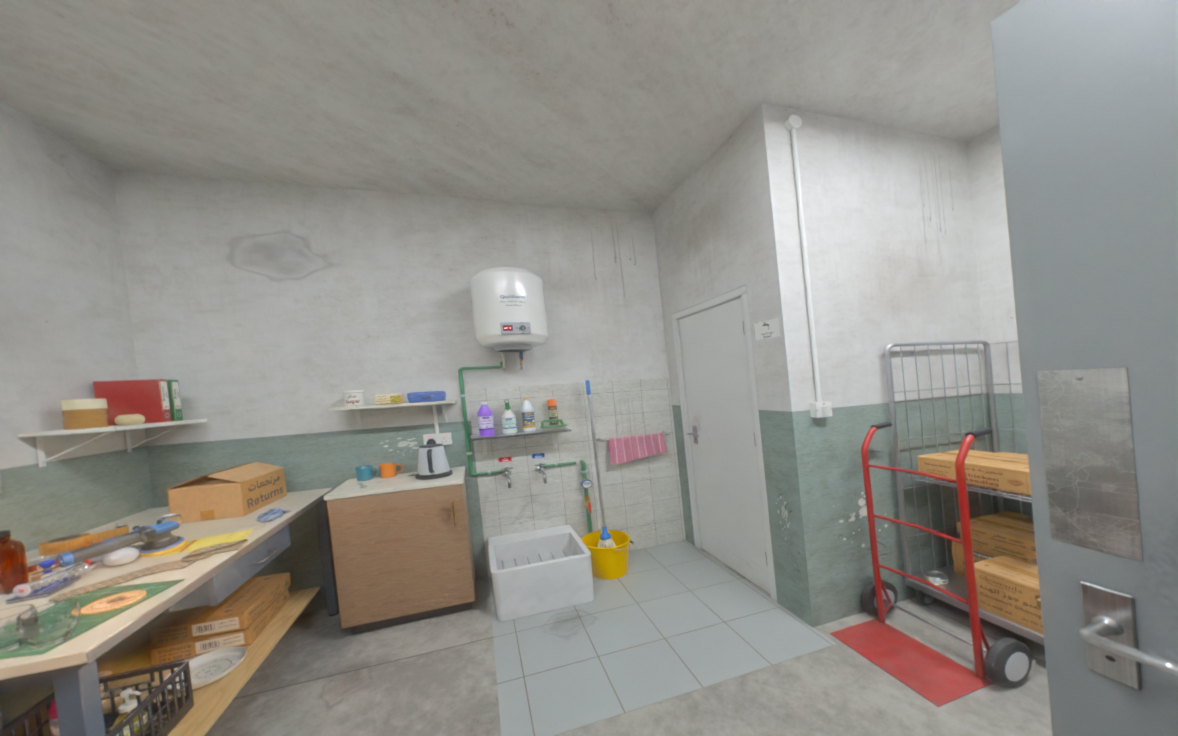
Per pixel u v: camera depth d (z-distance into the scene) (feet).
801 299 5.665
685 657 5.174
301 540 6.809
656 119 5.731
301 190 6.893
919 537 6.287
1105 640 1.483
